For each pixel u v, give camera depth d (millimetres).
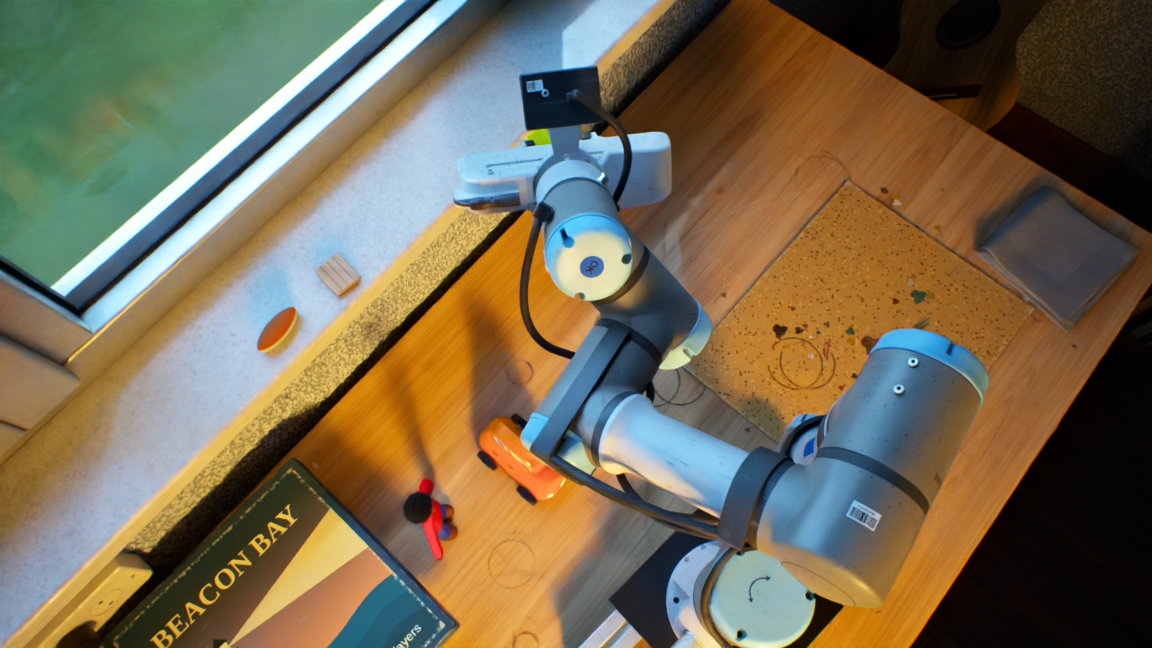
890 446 479
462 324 1031
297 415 974
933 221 1068
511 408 989
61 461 743
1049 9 1716
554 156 694
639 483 953
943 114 1127
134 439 749
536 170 695
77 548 714
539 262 1059
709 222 1075
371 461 970
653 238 1068
